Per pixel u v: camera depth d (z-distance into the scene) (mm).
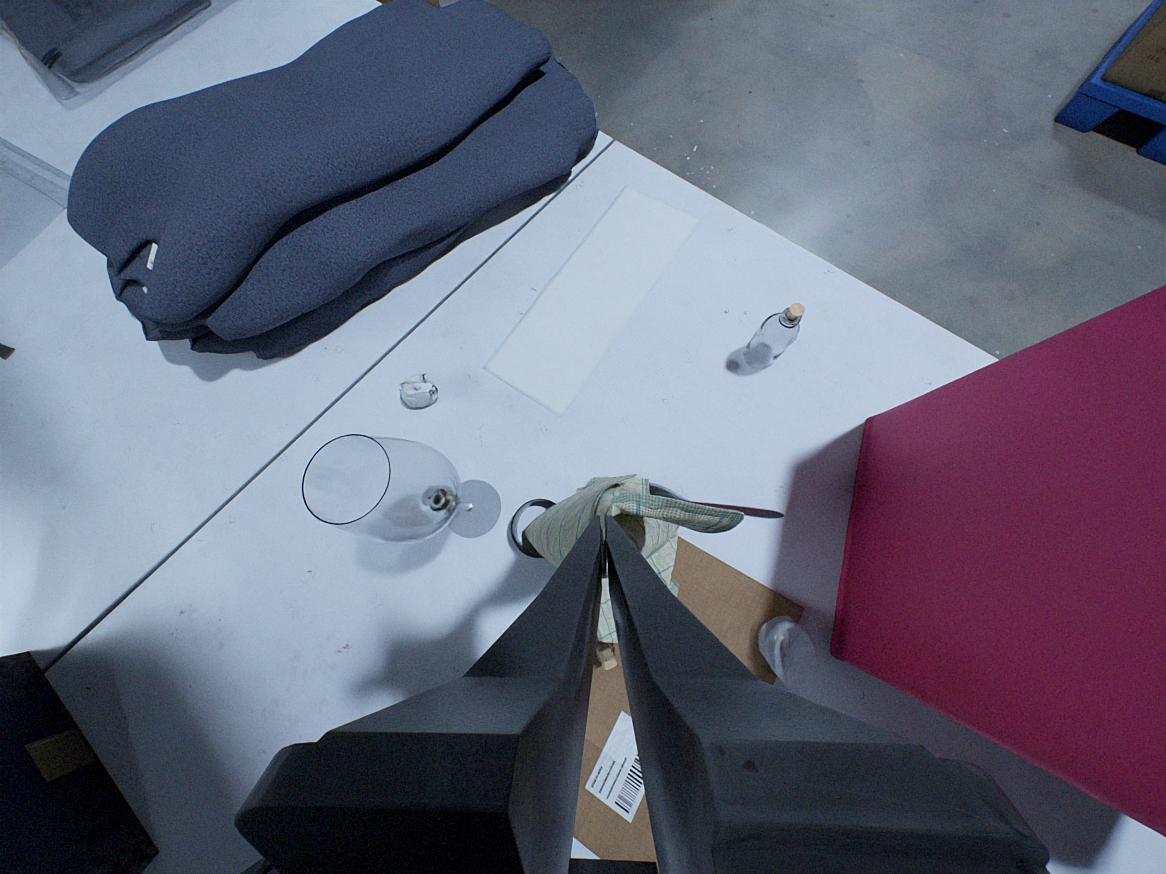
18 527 486
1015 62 1717
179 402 519
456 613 416
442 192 503
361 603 427
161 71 723
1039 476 235
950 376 446
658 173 563
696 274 511
